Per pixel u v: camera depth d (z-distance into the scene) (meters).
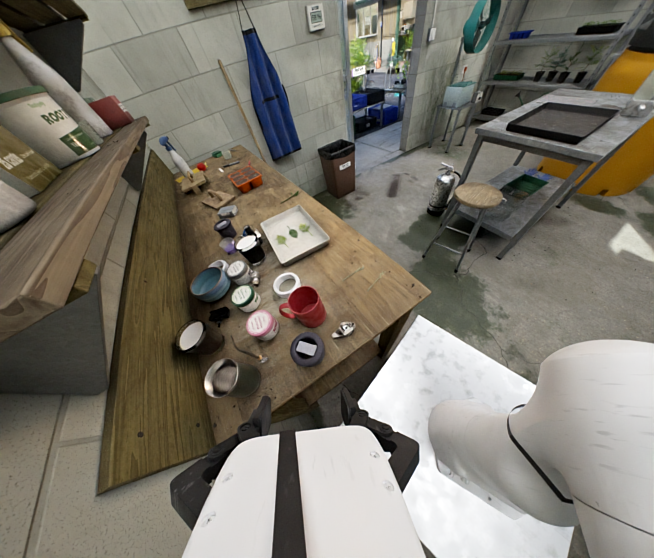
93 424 0.237
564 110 1.062
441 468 0.344
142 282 0.460
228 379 0.413
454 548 0.290
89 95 0.840
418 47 1.887
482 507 0.311
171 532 0.240
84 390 0.240
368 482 0.080
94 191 0.182
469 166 1.289
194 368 0.457
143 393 0.304
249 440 0.111
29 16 0.529
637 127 0.852
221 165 1.341
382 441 0.130
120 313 0.363
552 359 0.155
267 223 0.761
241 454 0.099
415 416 0.406
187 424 0.345
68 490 0.185
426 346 0.485
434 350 0.476
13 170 0.210
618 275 1.245
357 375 1.203
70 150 0.310
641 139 1.310
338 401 1.138
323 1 1.283
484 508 0.309
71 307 0.169
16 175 0.209
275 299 0.561
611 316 1.111
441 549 0.292
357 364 1.018
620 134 0.838
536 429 0.156
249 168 1.063
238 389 0.360
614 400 0.110
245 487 0.078
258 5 1.143
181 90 1.228
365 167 2.728
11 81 0.430
